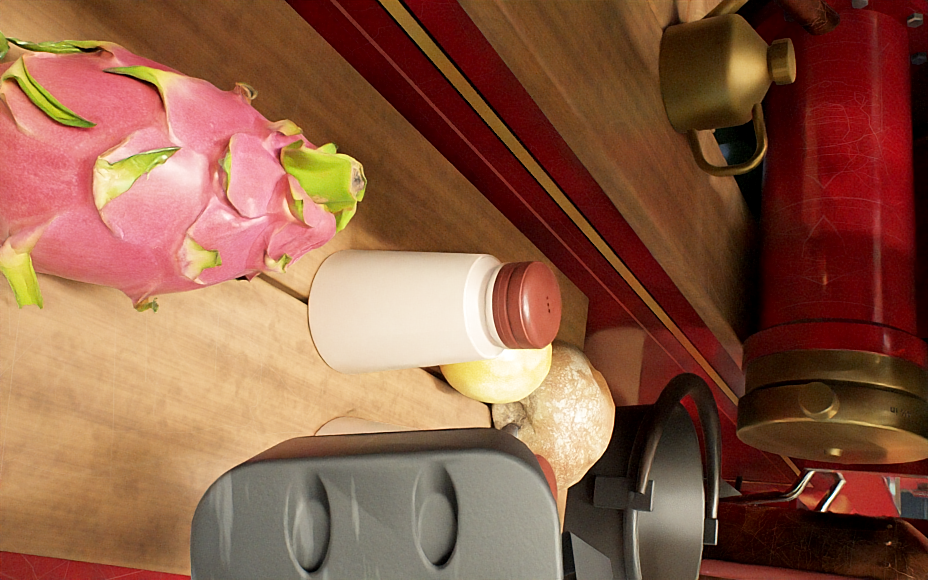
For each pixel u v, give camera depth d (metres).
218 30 0.347
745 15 1.021
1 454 0.262
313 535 0.106
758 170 1.429
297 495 0.105
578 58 0.492
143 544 0.305
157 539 0.310
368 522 0.104
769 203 0.823
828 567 0.911
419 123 0.552
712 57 0.604
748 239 0.868
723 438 1.278
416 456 0.104
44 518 0.273
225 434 0.341
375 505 0.104
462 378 0.451
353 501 0.104
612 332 0.891
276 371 0.368
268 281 0.376
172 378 0.319
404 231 0.457
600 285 0.770
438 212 0.488
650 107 0.605
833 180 0.774
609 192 0.573
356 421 0.392
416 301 0.360
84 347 0.288
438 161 0.490
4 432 0.263
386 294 0.368
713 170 0.639
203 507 0.104
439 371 0.484
